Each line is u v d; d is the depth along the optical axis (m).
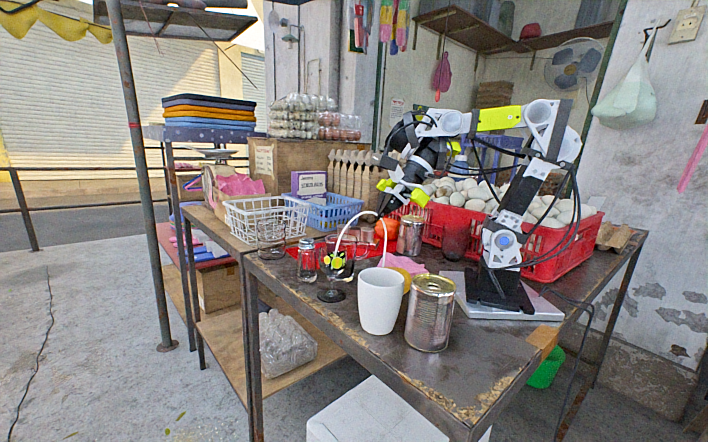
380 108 2.739
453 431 0.385
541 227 0.739
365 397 1.097
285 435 1.292
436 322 0.478
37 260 2.836
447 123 0.586
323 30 2.979
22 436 1.265
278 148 1.234
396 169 0.615
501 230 0.617
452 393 0.416
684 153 1.337
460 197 0.918
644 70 1.231
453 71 3.521
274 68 3.746
